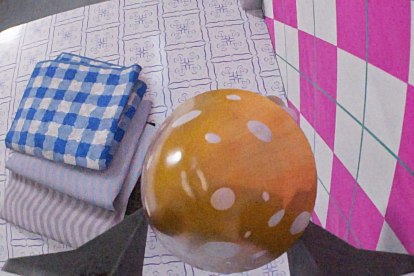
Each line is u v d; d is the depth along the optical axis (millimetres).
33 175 330
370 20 169
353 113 217
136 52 409
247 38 416
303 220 103
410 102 145
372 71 180
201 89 392
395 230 171
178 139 90
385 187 182
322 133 285
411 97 144
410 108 146
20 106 377
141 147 352
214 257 98
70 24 428
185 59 405
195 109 105
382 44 162
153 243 337
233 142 89
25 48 417
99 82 377
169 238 97
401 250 164
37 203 334
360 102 203
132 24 424
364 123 202
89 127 344
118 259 90
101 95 367
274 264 330
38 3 1333
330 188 280
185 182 82
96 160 326
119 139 350
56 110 354
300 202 100
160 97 389
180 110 115
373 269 81
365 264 83
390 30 150
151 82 395
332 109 254
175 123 101
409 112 148
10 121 380
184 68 401
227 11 430
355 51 197
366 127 200
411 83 142
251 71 400
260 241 95
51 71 383
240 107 103
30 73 403
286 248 105
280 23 356
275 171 92
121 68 386
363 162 210
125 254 96
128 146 348
